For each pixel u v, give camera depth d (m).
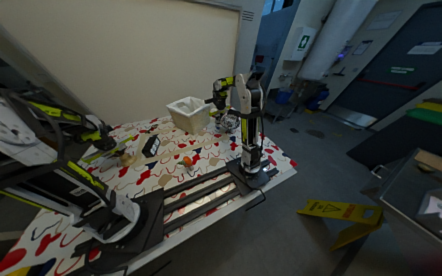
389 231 0.823
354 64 2.233
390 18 1.758
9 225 0.925
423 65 1.639
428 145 1.075
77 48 0.515
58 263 0.296
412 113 1.110
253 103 0.332
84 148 1.647
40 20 0.432
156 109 0.881
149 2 0.514
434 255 0.339
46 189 0.193
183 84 0.838
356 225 0.794
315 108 2.828
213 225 0.970
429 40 1.558
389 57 1.878
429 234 0.330
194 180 0.471
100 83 0.633
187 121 0.659
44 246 0.320
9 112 0.155
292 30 1.511
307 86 2.359
